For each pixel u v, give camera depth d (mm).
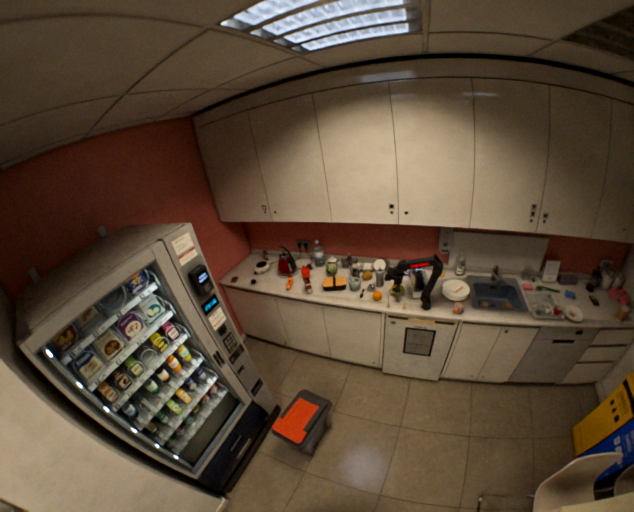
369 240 2164
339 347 2169
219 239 2400
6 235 715
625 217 760
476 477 1027
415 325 1655
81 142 1081
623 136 578
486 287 1699
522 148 1019
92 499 424
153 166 1640
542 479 754
